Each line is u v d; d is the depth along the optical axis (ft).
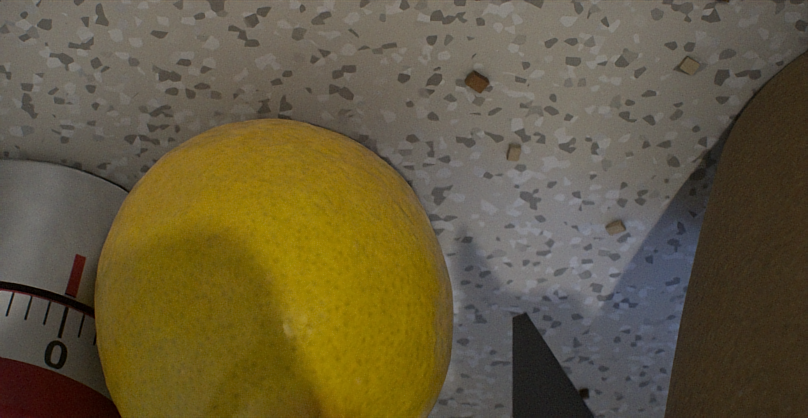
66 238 0.730
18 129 0.757
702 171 0.783
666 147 0.768
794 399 0.484
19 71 0.723
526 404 0.344
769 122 0.673
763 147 0.656
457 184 0.792
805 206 0.572
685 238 0.830
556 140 0.763
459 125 0.754
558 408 0.336
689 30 0.700
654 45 0.708
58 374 0.669
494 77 0.726
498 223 0.820
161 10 0.690
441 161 0.777
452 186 0.794
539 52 0.712
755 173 0.642
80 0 0.685
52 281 0.705
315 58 0.715
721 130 0.757
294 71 0.722
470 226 0.822
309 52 0.712
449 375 0.947
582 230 0.825
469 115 0.748
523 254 0.843
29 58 0.715
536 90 0.733
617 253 0.842
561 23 0.696
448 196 0.800
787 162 0.617
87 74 0.724
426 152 0.771
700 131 0.758
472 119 0.750
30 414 0.655
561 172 0.784
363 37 0.704
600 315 0.892
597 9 0.689
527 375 0.356
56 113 0.747
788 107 0.665
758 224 0.599
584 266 0.852
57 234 0.729
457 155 0.773
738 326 0.556
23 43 0.707
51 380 0.664
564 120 0.751
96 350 0.696
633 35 0.702
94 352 0.694
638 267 0.853
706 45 0.708
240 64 0.719
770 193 0.609
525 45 0.708
